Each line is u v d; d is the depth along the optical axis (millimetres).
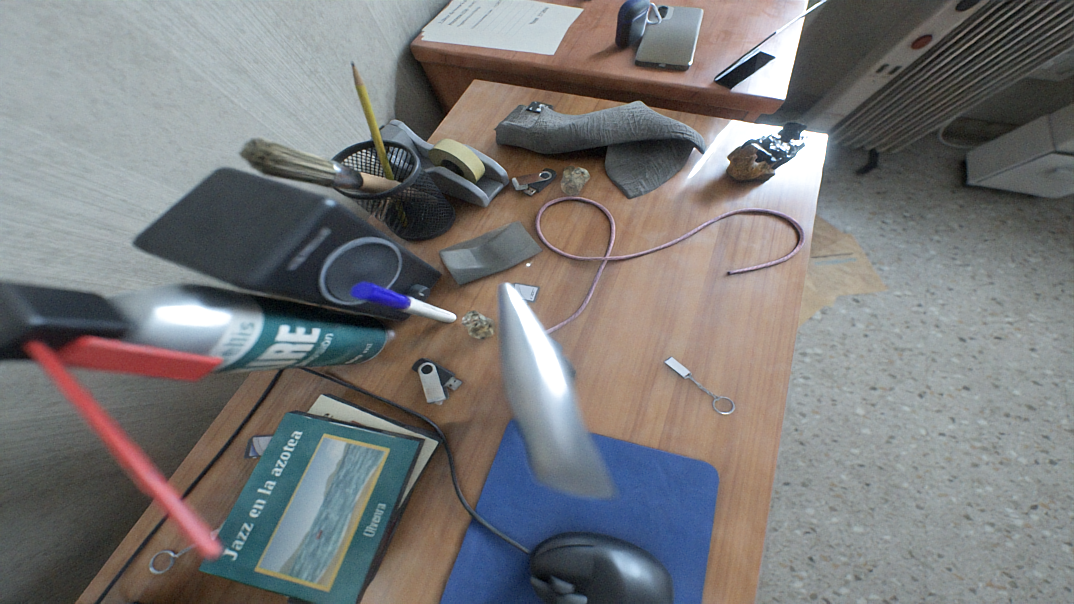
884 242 1074
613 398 262
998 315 967
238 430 261
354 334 238
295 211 149
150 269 279
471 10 442
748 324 282
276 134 330
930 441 846
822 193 1158
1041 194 1074
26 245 214
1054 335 939
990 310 974
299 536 209
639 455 243
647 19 397
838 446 850
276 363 184
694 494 232
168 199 272
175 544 235
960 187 1147
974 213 1104
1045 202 1110
